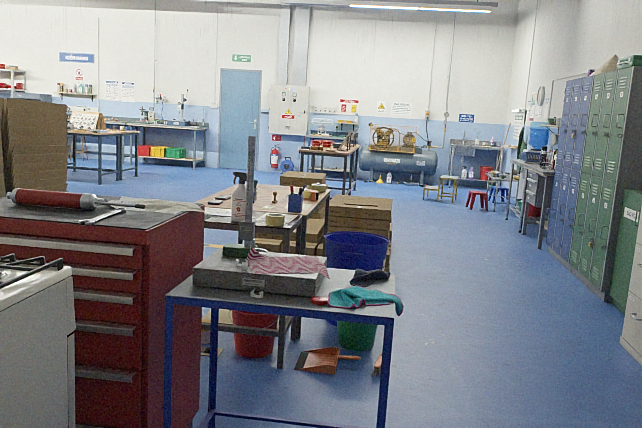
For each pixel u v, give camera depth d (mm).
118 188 9065
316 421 2381
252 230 2072
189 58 12606
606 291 4671
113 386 1910
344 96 12338
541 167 6700
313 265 2032
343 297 1860
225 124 12744
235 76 12552
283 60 12288
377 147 11928
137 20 12611
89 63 12890
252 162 2049
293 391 2882
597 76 5183
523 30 10956
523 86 10545
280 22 12172
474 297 4601
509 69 11856
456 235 7025
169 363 1873
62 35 12864
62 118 5574
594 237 4927
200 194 8974
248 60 12457
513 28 11724
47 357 1456
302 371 3109
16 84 12994
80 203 2025
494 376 3194
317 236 5097
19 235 1866
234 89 12596
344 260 3680
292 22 12226
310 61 12308
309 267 2002
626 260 4355
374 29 12049
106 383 1911
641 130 4449
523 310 4355
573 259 5432
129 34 12681
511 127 11351
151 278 1874
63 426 1559
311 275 1912
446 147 12251
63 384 1543
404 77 12129
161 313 1982
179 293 1860
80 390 1927
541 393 3026
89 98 13017
